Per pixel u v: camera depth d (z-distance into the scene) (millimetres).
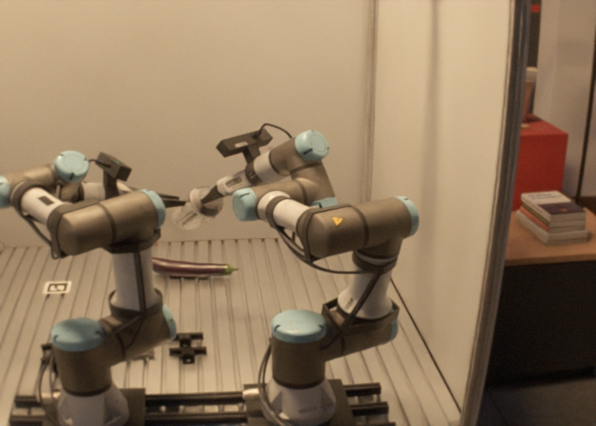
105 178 1479
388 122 1869
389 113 1853
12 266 1954
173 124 1982
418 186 1635
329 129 2037
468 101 1291
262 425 1312
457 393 1410
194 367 1530
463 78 1307
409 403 1414
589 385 2668
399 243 1228
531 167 2726
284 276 1951
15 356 1541
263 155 1461
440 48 1422
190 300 1802
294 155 1397
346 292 1314
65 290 1834
